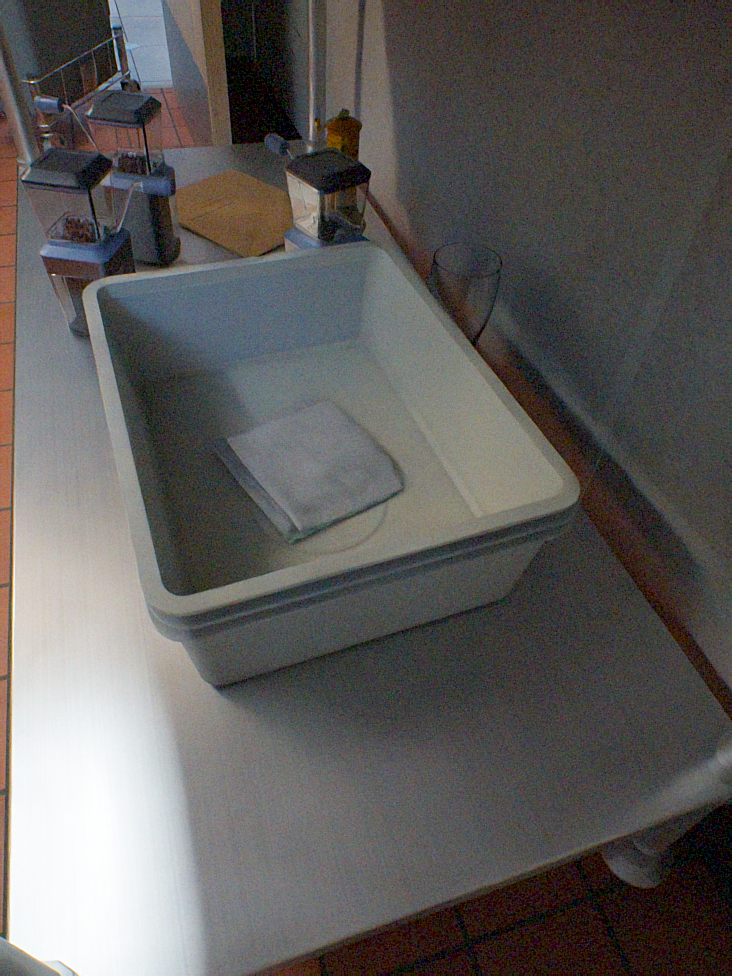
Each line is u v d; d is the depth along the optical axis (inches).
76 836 21.29
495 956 28.28
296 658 25.05
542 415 37.79
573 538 30.47
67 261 34.80
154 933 19.70
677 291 26.45
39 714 23.82
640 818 22.56
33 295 40.90
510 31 33.65
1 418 48.15
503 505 27.35
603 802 22.84
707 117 23.57
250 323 33.99
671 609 30.48
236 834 21.58
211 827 21.67
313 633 23.87
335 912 20.29
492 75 35.95
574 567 29.38
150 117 38.35
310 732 23.91
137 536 21.00
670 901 29.99
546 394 36.97
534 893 29.91
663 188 26.11
